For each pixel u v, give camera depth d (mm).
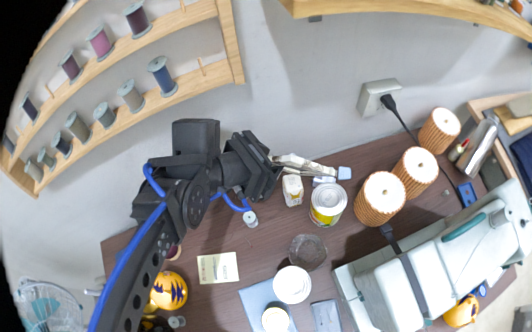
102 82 247
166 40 254
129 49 197
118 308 168
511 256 368
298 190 573
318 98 510
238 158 400
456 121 649
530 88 803
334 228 653
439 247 340
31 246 415
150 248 225
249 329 565
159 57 260
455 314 497
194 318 565
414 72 520
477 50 475
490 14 179
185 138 311
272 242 637
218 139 356
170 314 563
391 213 552
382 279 324
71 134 280
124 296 179
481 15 172
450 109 768
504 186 378
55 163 269
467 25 380
